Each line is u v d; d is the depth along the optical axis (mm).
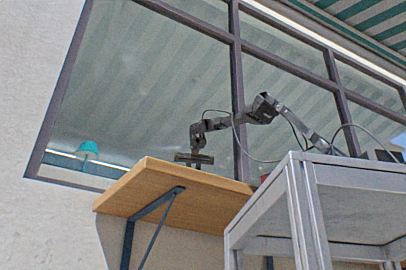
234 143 2021
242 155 1962
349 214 852
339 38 3147
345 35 3221
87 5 1941
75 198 1305
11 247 1132
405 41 3357
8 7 1581
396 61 3478
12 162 1259
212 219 1363
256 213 779
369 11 3058
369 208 820
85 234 1260
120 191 1161
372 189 642
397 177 668
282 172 674
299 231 574
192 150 1381
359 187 638
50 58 1555
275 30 2962
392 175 669
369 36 3364
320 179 631
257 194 783
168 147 6455
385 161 744
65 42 1640
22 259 1130
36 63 1507
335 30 3179
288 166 647
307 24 3023
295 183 614
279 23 2988
